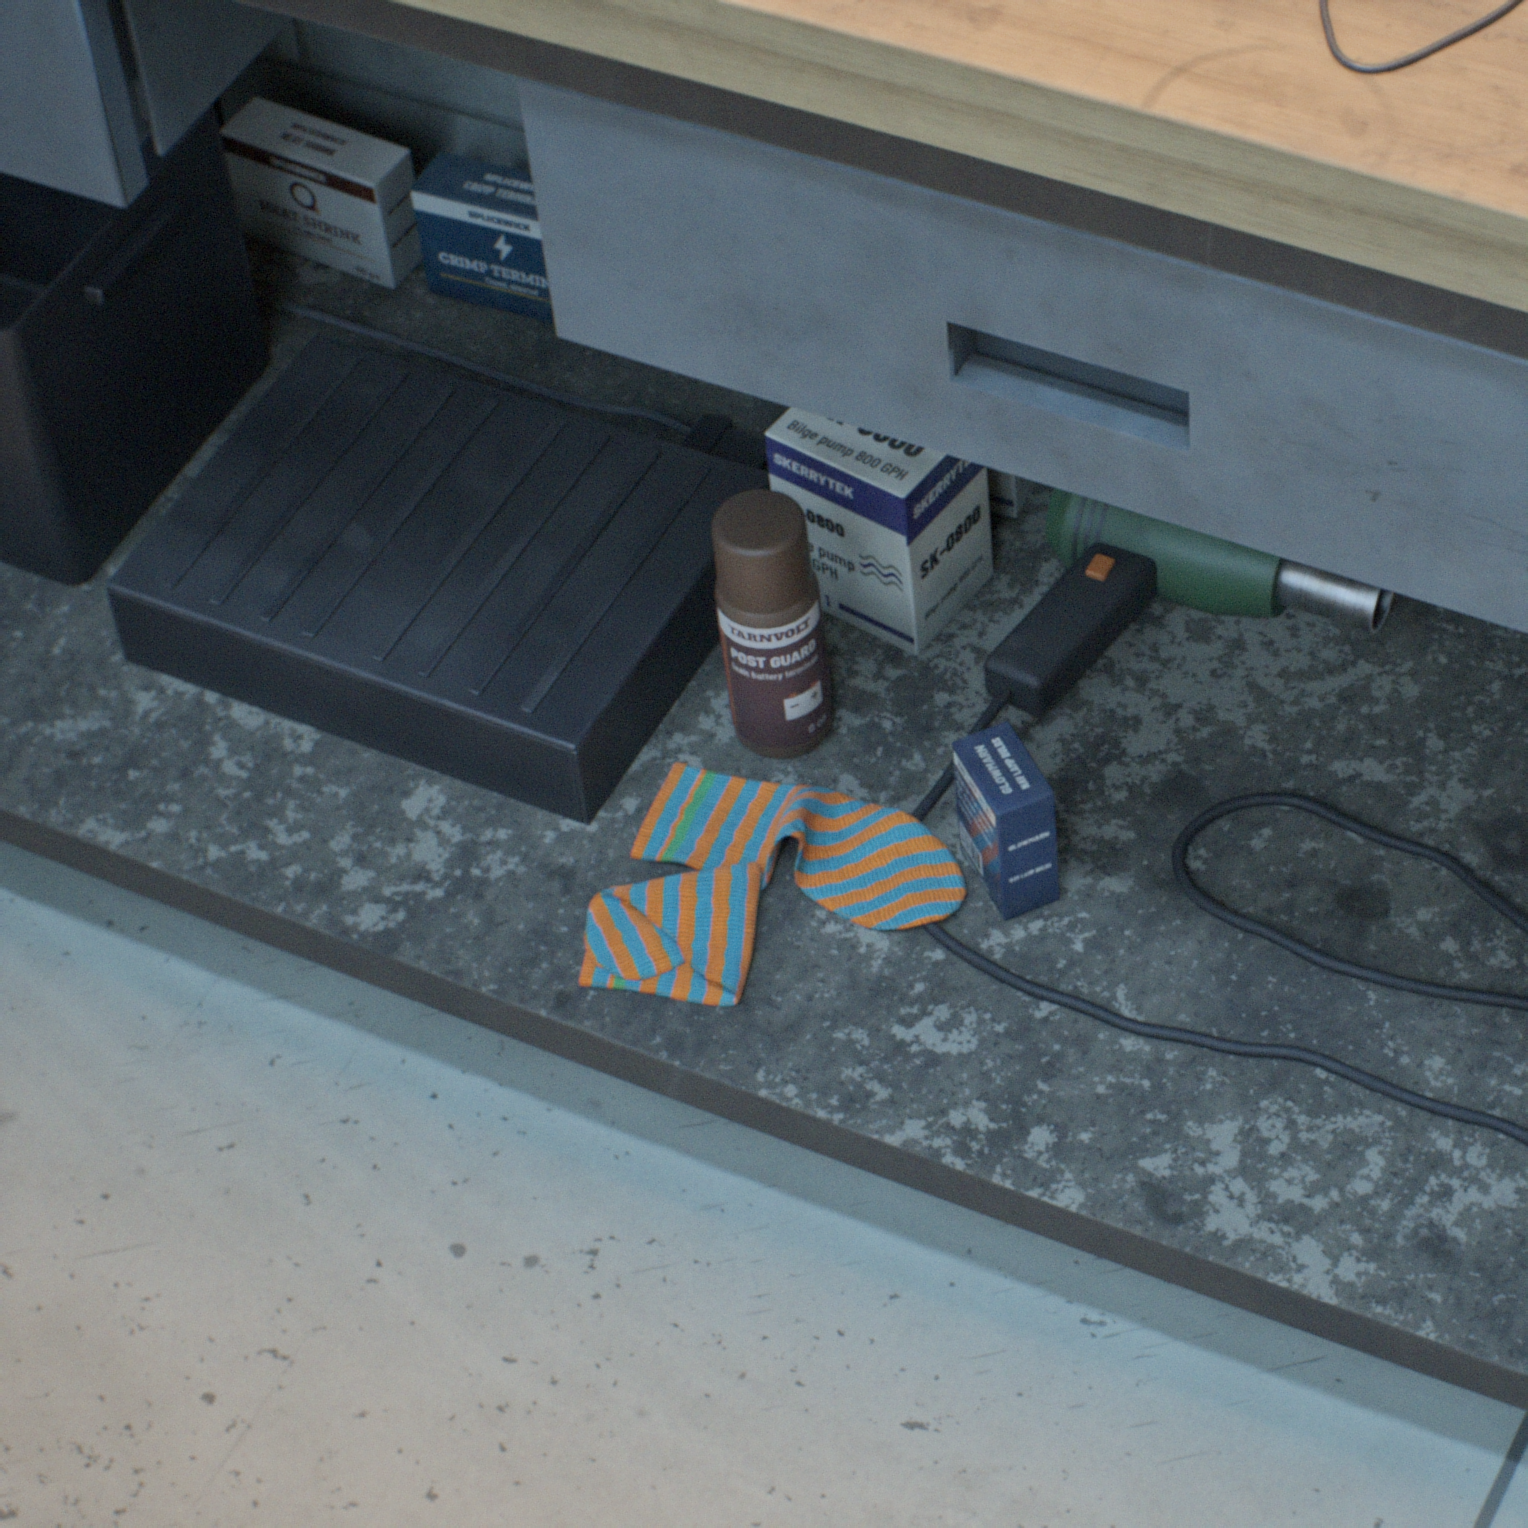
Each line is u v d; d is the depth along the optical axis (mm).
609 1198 2248
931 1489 2118
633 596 2278
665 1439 2140
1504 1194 2070
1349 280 1518
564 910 2208
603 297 1719
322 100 2636
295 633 2263
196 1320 2194
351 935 2198
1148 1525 2101
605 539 2309
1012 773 2150
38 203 2502
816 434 2272
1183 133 1470
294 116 2542
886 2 1517
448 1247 2227
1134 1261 2077
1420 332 1528
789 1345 2181
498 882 2223
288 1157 2270
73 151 1806
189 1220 2240
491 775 2256
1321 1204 2068
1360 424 1577
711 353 1714
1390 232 1461
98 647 2350
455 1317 2195
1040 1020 2152
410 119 2612
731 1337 2185
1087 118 1485
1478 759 2273
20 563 2387
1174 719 2297
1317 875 2217
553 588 2280
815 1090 2123
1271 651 2331
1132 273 1571
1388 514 1606
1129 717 2298
